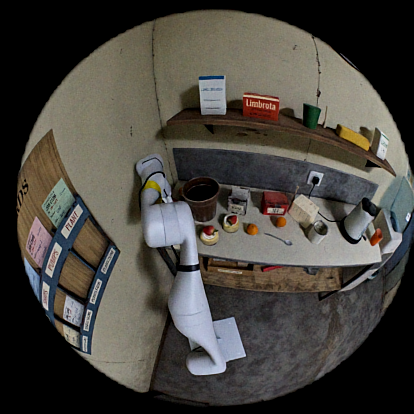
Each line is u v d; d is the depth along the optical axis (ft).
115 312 1.676
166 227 1.004
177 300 0.974
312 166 2.441
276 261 2.087
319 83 1.395
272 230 2.436
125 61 1.064
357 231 1.931
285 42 1.017
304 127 1.625
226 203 2.845
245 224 2.535
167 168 3.104
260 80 1.689
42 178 0.645
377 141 1.263
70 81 0.455
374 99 0.874
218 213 2.702
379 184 2.112
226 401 1.467
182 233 1.059
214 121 1.688
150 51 1.361
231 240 2.355
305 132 1.513
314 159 2.388
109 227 1.707
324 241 2.216
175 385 2.090
